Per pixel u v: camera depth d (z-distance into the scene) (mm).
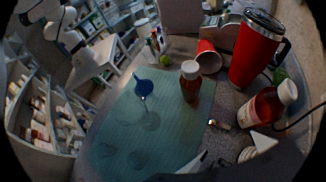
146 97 267
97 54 521
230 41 241
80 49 440
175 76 284
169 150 174
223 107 198
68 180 119
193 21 349
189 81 262
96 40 1302
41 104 310
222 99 210
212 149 153
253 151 85
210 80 249
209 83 242
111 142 209
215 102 211
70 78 483
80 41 424
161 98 254
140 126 222
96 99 1553
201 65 276
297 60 80
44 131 181
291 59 106
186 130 192
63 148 303
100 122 256
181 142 179
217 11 515
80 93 1457
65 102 666
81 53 451
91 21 1088
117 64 1797
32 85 308
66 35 330
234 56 165
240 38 128
